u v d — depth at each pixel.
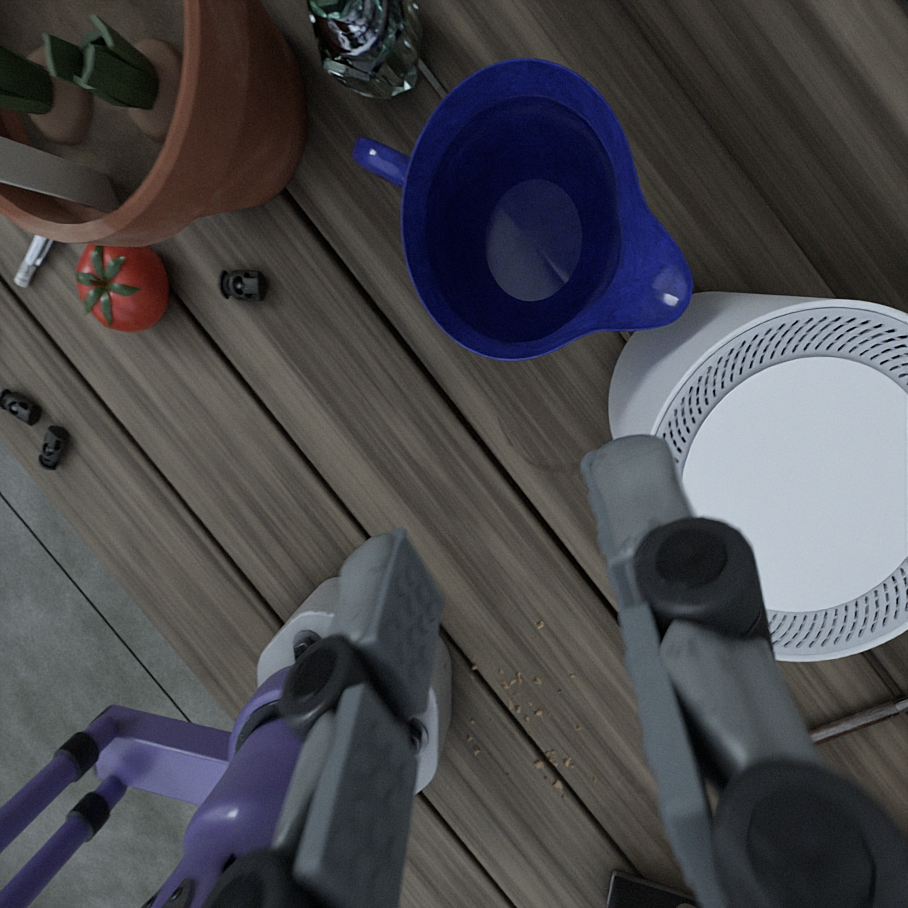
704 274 0.299
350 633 0.078
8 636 1.798
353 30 0.255
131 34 0.235
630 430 0.222
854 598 0.182
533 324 0.307
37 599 1.722
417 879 0.459
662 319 0.196
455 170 0.272
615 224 0.269
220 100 0.216
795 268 0.288
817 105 0.191
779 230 0.286
